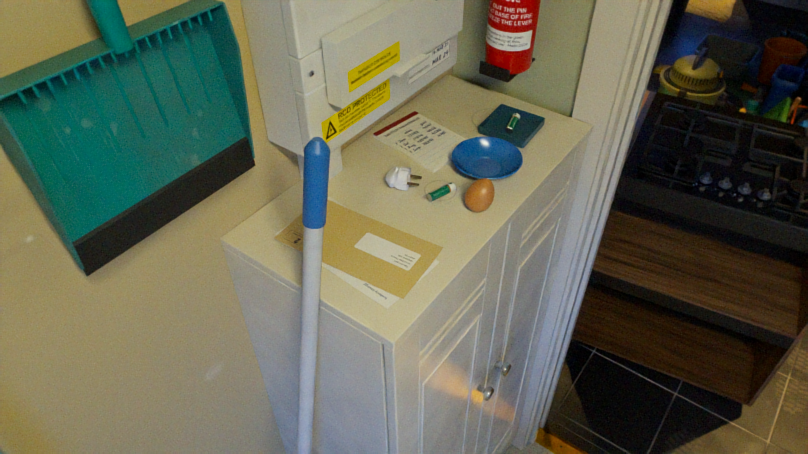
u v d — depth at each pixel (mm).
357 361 845
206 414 1042
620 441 1984
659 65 3799
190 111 687
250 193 902
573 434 2001
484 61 1094
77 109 589
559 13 1043
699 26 4242
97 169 620
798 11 4431
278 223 909
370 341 786
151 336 855
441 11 895
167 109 664
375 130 1090
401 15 818
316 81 774
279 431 1281
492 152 1025
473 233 895
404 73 860
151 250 790
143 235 686
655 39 1065
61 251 683
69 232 614
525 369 1546
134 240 678
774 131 1865
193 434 1035
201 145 711
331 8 741
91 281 733
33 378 722
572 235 1295
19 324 678
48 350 724
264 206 938
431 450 1124
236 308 988
